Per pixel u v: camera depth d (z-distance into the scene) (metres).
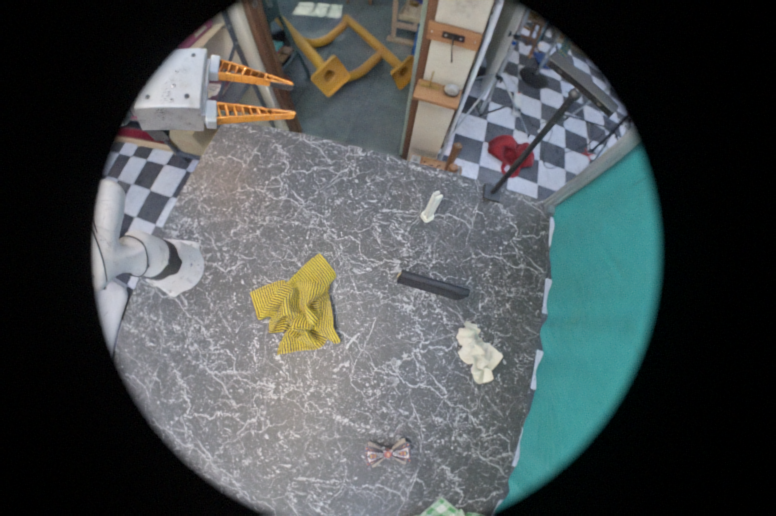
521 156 0.647
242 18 1.005
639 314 0.414
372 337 0.707
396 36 2.375
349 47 2.301
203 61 0.256
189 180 0.841
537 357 1.515
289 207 0.817
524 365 0.691
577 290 0.625
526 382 0.677
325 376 0.674
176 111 0.249
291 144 0.890
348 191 0.839
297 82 2.140
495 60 1.805
